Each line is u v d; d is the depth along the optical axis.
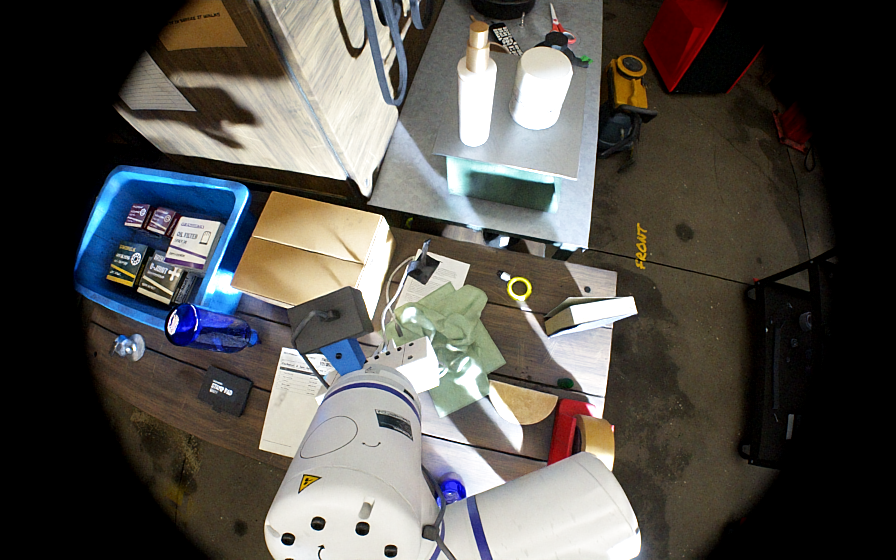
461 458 0.636
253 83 0.436
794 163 1.852
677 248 1.676
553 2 0.977
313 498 0.173
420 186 0.772
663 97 1.988
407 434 0.254
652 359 1.511
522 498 0.261
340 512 0.172
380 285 0.723
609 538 0.228
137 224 0.713
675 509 1.306
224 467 1.379
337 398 0.273
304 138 0.548
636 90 1.516
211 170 0.744
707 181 1.799
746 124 1.936
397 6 0.508
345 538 0.176
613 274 0.745
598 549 0.227
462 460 0.635
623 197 1.767
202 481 1.355
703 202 1.758
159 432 1.417
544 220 0.743
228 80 0.436
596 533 0.230
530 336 0.706
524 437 0.646
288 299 0.582
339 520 0.173
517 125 0.600
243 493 1.346
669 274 1.634
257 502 1.336
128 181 0.712
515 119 0.597
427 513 0.229
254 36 0.355
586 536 0.230
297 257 0.606
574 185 0.769
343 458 0.200
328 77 0.479
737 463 1.350
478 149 0.585
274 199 0.643
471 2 0.959
